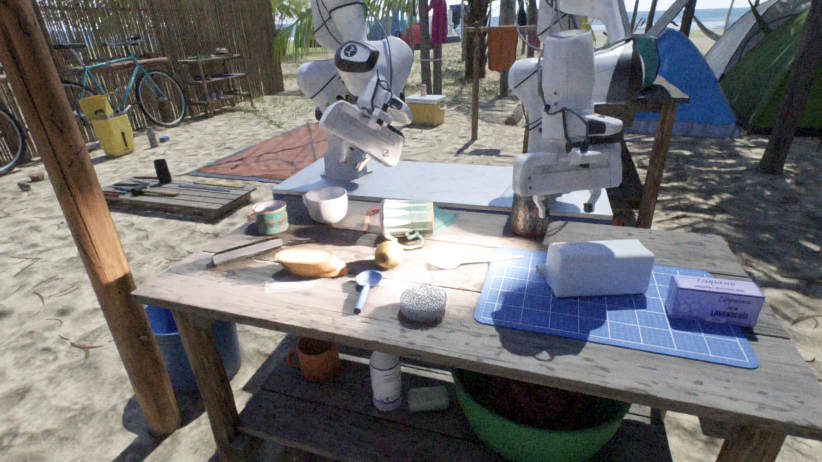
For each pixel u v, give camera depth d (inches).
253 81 281.07
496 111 221.68
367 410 46.32
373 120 38.46
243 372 61.08
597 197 32.32
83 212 39.73
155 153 168.36
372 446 42.38
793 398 24.55
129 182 126.42
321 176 61.79
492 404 41.38
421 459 40.96
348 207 51.71
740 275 35.98
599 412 43.36
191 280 37.96
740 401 24.47
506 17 245.20
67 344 67.66
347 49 39.59
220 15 249.69
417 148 163.01
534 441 36.45
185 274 38.92
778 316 68.36
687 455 47.44
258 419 45.70
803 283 76.32
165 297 35.70
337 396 48.18
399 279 37.10
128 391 58.50
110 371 61.87
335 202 45.94
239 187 119.10
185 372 55.37
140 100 194.25
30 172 151.42
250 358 63.64
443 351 28.87
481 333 30.39
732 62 277.68
